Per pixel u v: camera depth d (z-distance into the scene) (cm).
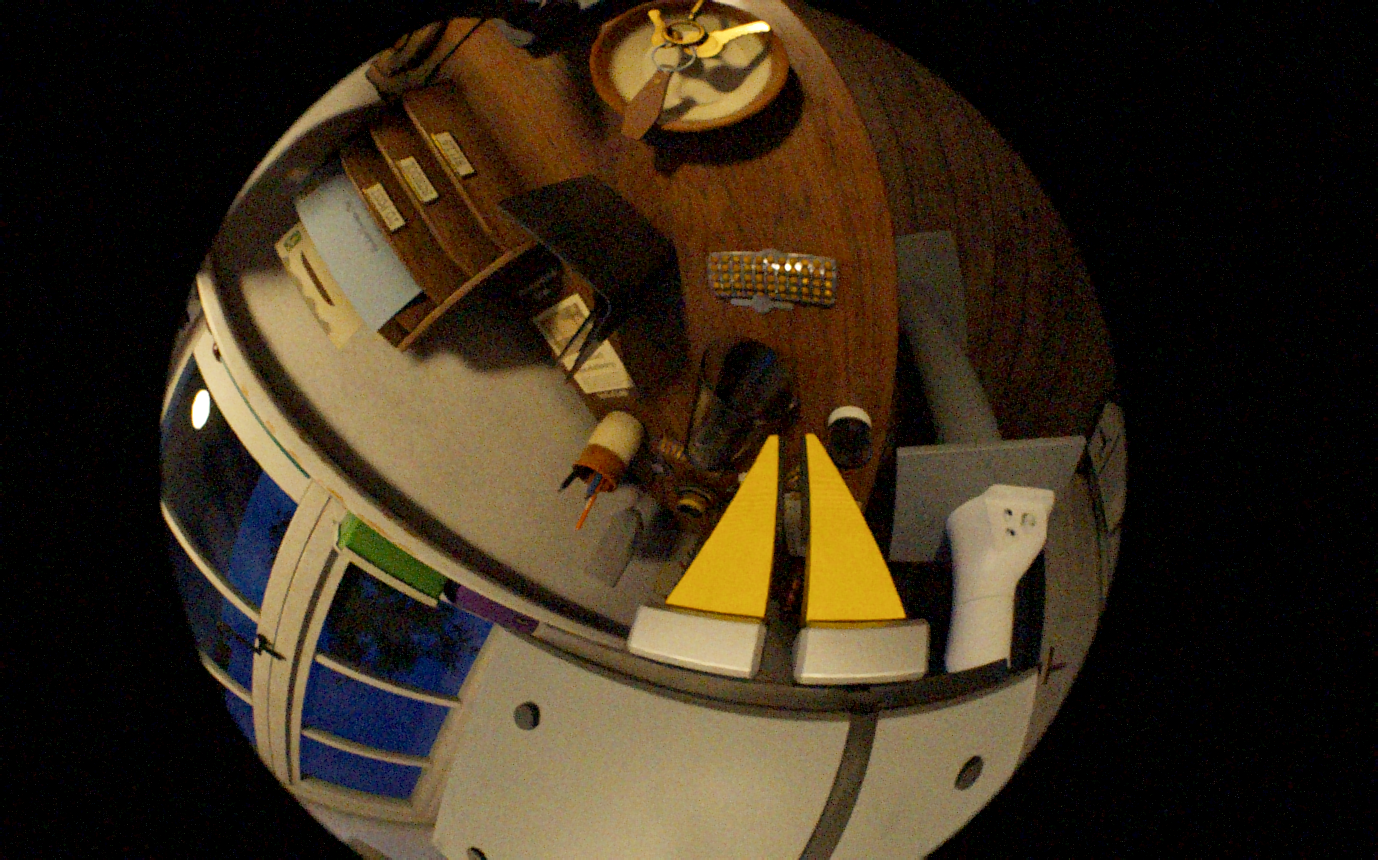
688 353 29.9
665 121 10.4
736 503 7.4
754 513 7.0
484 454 35.8
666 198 17.3
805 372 24.9
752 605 5.4
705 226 18.2
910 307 50.4
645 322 28.9
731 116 8.8
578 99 10.6
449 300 20.6
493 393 35.9
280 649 14.3
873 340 18.6
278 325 11.0
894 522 36.5
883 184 8.8
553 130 13.5
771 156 11.4
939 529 31.5
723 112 9.1
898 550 41.2
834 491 6.5
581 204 15.6
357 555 22.9
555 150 15.3
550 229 13.9
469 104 10.0
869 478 30.5
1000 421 59.4
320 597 25.9
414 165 11.2
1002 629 11.8
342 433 20.4
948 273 43.2
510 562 39.8
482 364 33.9
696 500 49.0
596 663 5.7
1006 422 57.0
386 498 25.2
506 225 19.2
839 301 17.9
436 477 30.5
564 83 9.1
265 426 11.7
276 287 9.0
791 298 19.3
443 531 31.4
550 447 44.6
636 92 9.1
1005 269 25.0
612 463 39.6
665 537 75.3
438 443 30.4
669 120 10.4
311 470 15.9
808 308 19.9
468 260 19.3
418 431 28.1
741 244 18.3
